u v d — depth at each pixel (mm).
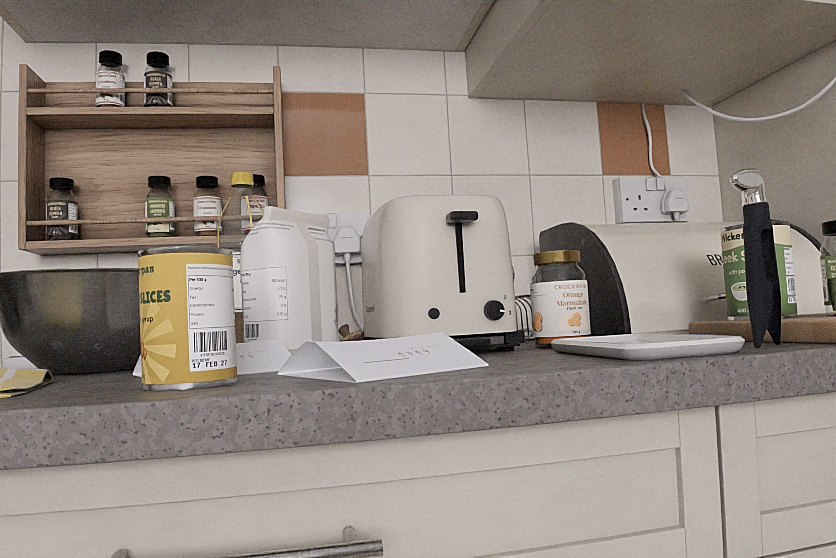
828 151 923
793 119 988
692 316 785
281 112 945
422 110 1069
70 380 591
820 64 926
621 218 1107
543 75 997
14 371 539
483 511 458
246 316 731
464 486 457
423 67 1075
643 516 485
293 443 393
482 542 457
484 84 1025
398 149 1056
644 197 1114
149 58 933
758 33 865
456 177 1073
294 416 394
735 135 1129
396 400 408
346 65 1047
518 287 1082
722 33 863
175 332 444
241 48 1013
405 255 671
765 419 505
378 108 1053
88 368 678
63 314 636
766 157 1054
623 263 800
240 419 387
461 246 676
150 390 446
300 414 395
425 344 530
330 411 399
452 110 1080
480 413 419
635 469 486
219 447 383
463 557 453
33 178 889
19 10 845
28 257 924
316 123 1030
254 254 725
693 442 489
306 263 742
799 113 975
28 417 362
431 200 684
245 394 392
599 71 990
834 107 906
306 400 396
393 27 984
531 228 1095
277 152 938
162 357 443
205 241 907
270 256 712
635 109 1155
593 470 479
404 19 959
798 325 552
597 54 923
